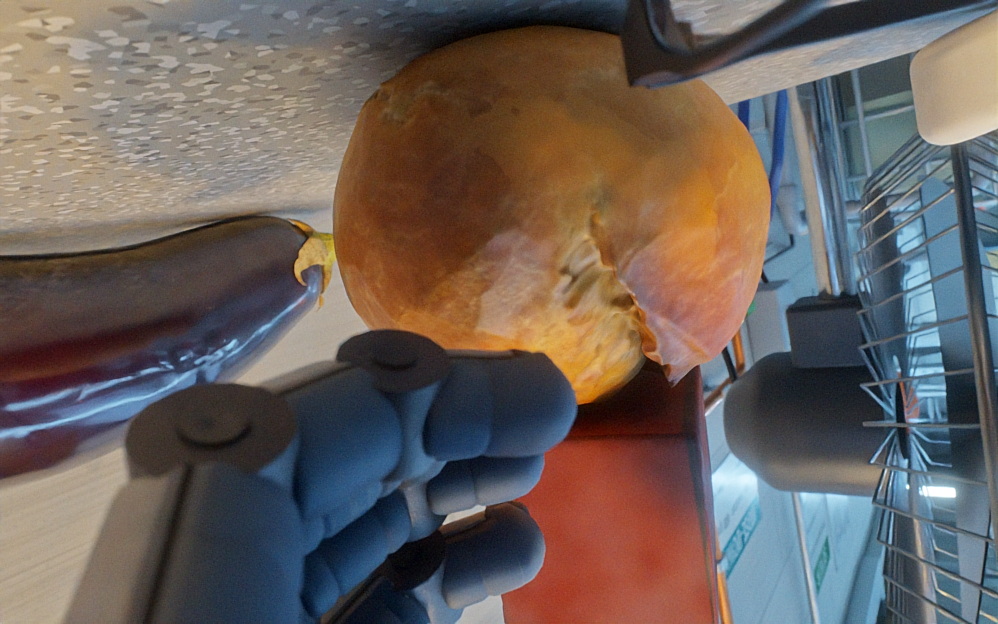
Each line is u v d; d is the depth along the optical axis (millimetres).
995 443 270
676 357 128
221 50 92
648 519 141
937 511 5301
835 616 1862
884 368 429
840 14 64
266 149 164
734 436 520
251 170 189
